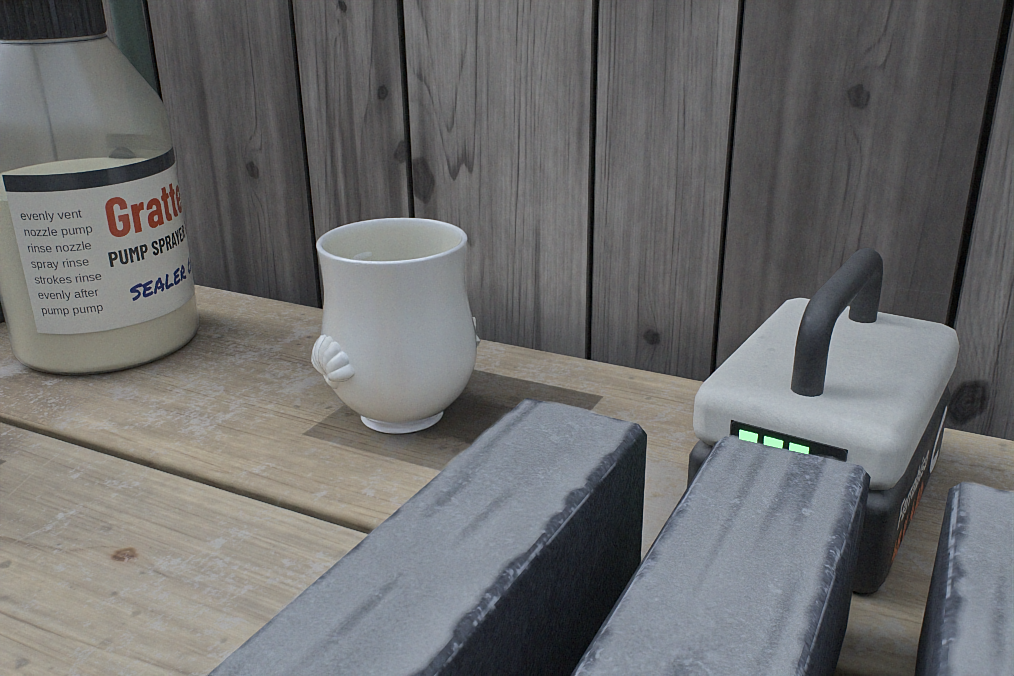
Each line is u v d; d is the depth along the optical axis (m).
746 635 0.271
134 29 0.682
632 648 0.269
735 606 0.283
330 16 0.673
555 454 0.368
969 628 0.273
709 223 0.604
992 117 0.532
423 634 0.273
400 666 0.262
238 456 0.527
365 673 0.261
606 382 0.607
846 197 0.559
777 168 0.571
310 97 0.706
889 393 0.409
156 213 0.615
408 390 0.515
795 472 0.354
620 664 0.263
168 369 0.634
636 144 0.606
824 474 0.353
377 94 0.679
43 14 0.561
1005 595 0.288
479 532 0.319
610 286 0.651
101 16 0.593
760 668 0.261
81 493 0.494
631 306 0.650
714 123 0.579
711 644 0.270
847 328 0.475
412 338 0.507
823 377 0.405
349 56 0.678
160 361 0.646
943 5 0.502
